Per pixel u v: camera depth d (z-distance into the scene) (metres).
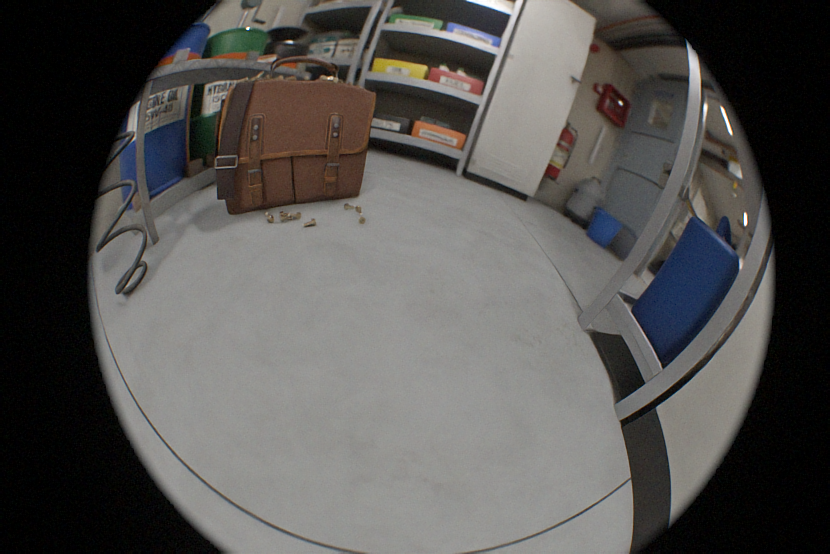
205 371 0.126
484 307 0.361
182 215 0.274
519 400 0.233
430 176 1.070
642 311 0.278
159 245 0.181
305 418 0.152
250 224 0.343
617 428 0.201
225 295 0.209
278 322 0.220
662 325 0.220
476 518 0.108
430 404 0.206
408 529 0.092
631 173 1.161
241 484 0.064
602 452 0.168
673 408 0.116
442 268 0.416
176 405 0.071
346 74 1.041
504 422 0.205
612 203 1.424
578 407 0.234
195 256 0.223
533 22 0.533
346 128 0.402
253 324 0.201
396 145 1.609
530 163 1.192
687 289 0.174
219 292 0.206
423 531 0.092
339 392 0.187
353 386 0.197
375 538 0.077
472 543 0.082
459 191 0.973
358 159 0.484
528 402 0.232
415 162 1.333
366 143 0.462
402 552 0.068
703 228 0.136
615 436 0.189
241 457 0.087
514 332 0.332
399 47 0.978
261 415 0.132
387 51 1.044
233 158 0.249
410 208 0.616
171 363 0.097
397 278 0.355
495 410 0.216
